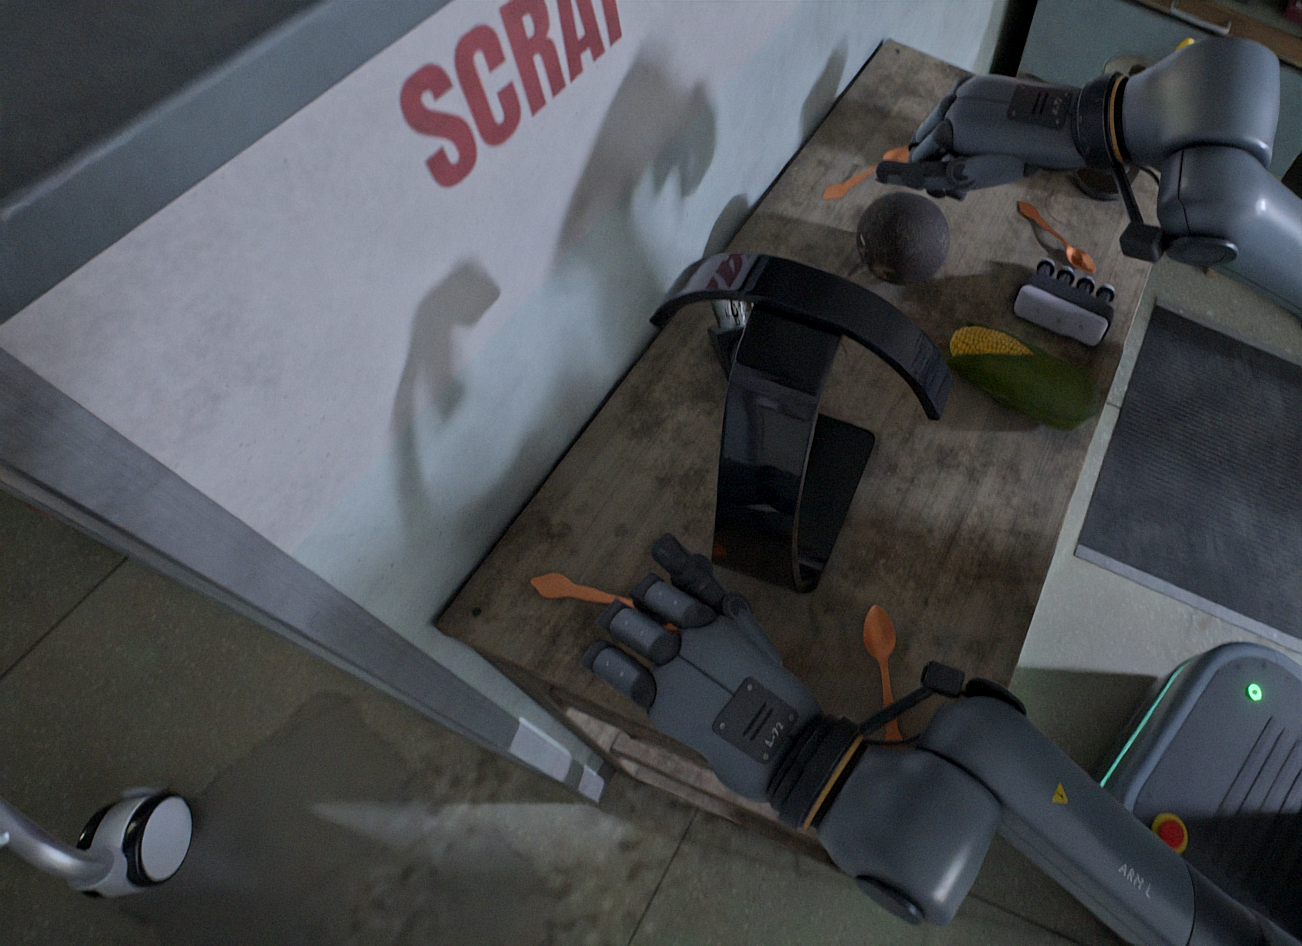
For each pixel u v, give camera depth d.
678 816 1.176
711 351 0.705
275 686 1.162
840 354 0.729
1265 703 1.167
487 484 0.557
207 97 0.267
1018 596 0.645
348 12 0.301
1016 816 0.489
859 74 0.942
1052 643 1.412
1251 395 1.779
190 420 0.331
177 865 1.026
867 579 0.629
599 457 0.637
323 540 0.430
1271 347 1.861
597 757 1.070
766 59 0.695
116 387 0.298
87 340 0.282
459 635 0.555
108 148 0.247
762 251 0.771
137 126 0.252
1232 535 1.589
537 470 0.613
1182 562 1.538
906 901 0.441
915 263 0.727
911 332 0.443
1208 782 1.096
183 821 1.040
